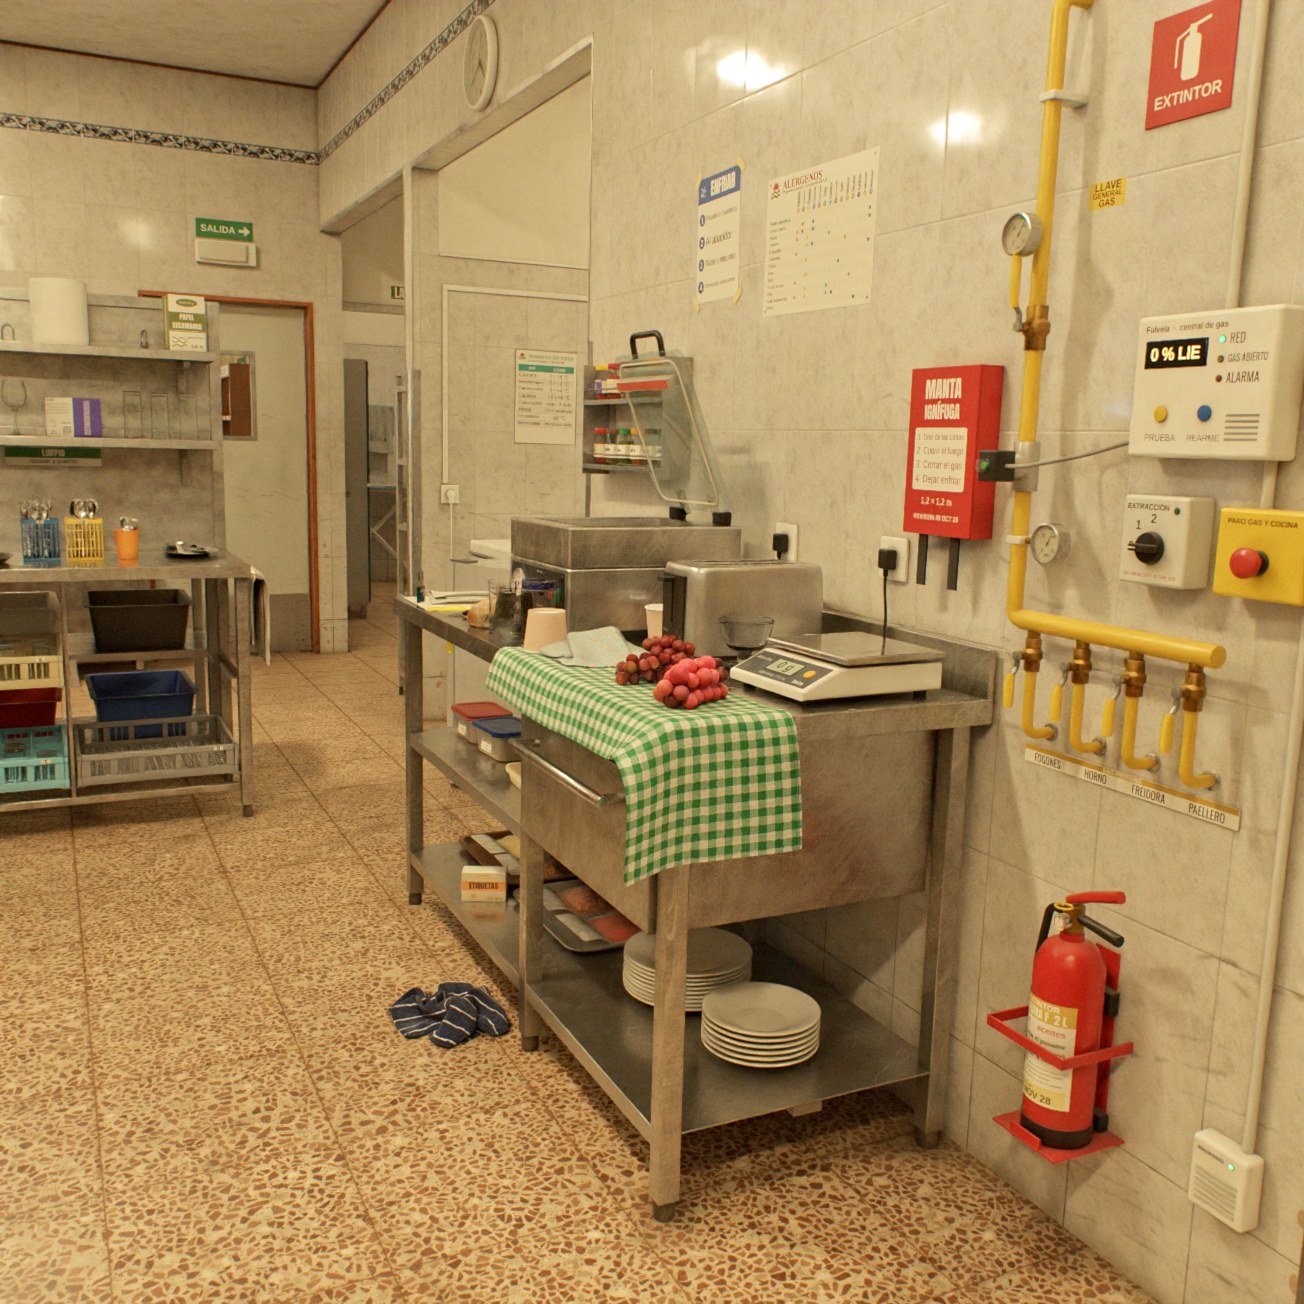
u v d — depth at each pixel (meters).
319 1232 2.067
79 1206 2.121
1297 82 1.640
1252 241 1.711
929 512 2.279
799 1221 2.130
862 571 2.565
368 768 4.958
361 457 8.825
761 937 2.913
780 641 2.287
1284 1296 1.752
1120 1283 1.995
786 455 2.804
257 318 7.148
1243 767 1.766
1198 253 1.791
